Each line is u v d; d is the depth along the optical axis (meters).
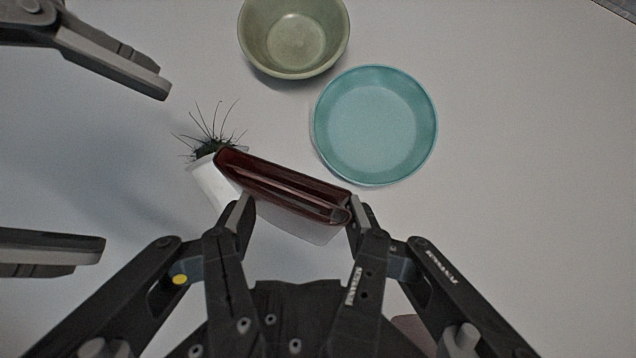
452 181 0.286
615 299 0.271
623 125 0.291
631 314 0.269
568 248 0.277
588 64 0.299
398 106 0.292
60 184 0.292
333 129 0.290
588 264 0.275
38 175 0.293
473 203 0.283
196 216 0.286
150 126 0.298
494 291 0.273
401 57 0.303
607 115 0.292
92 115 0.300
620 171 0.285
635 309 0.269
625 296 0.271
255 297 0.076
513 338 0.069
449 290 0.083
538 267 0.275
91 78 0.305
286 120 0.297
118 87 0.304
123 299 0.072
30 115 0.301
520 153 0.289
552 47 0.302
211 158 0.238
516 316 0.270
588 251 0.276
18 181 0.293
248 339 0.057
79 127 0.299
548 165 0.287
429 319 0.092
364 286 0.076
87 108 0.301
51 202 0.290
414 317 0.263
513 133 0.291
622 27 0.303
